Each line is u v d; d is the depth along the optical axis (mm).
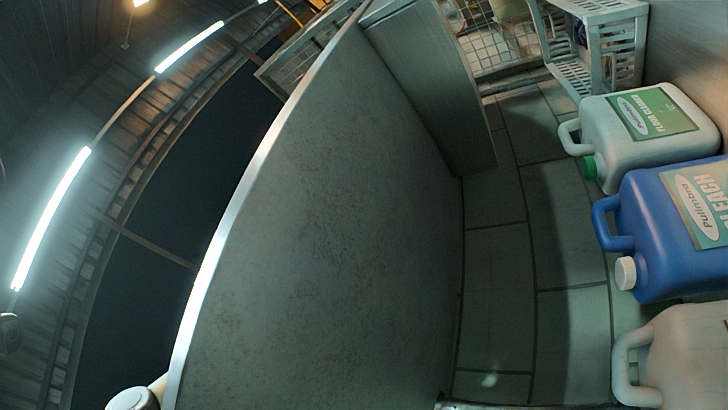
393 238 347
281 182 207
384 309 303
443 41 372
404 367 326
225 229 172
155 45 1721
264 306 175
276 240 195
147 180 1694
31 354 590
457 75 428
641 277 148
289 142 220
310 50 1504
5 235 612
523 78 693
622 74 241
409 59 427
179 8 1861
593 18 196
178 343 137
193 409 109
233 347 147
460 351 513
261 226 185
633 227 177
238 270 163
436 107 516
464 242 661
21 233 721
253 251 176
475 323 527
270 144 208
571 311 380
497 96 835
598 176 268
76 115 1133
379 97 391
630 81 239
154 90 1757
